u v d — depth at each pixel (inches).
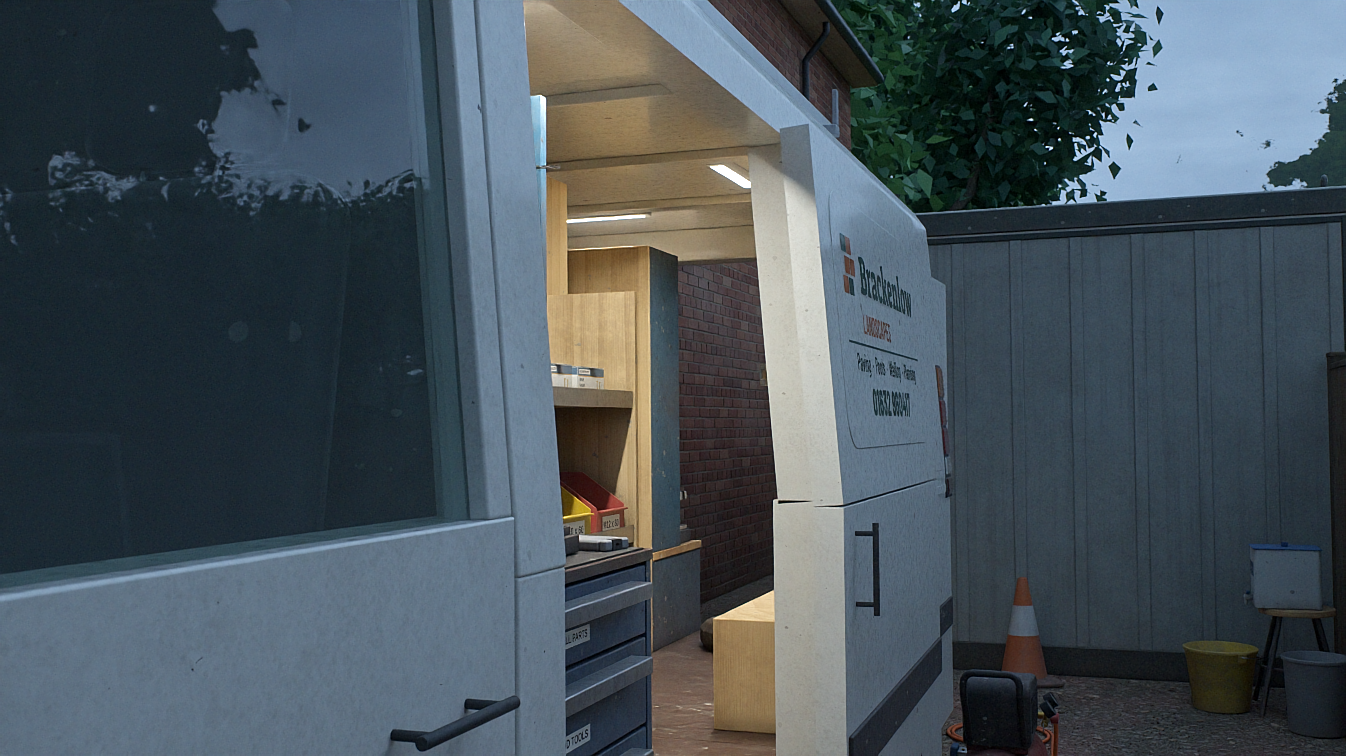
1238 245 239.07
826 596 89.19
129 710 29.78
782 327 97.96
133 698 29.90
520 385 50.30
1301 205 235.17
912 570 116.08
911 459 117.97
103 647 29.07
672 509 159.50
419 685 41.83
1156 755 187.70
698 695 127.49
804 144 90.69
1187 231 242.17
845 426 92.24
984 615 252.85
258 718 34.14
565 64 93.05
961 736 200.03
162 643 30.83
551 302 103.83
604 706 70.57
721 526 369.12
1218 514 238.88
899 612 109.26
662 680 135.16
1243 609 236.95
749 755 104.15
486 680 46.14
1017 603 240.49
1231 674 212.81
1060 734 200.81
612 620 71.89
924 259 160.57
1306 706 197.54
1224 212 239.59
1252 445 237.25
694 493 347.18
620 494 101.27
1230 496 238.27
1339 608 224.21
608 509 96.97
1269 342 236.55
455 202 47.72
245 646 33.70
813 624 96.46
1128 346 245.16
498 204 50.05
